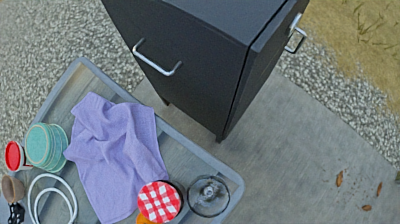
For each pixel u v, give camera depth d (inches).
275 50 19.17
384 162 46.37
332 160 47.23
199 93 24.14
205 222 17.66
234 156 47.95
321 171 46.60
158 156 19.08
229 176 18.89
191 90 25.19
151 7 13.33
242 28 11.09
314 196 45.00
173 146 19.53
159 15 13.74
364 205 43.03
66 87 21.21
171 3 11.63
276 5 11.62
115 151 18.92
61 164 18.48
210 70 16.72
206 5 11.55
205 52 14.57
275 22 11.43
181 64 19.13
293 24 16.62
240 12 11.40
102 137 19.16
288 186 45.90
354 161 46.93
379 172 45.68
